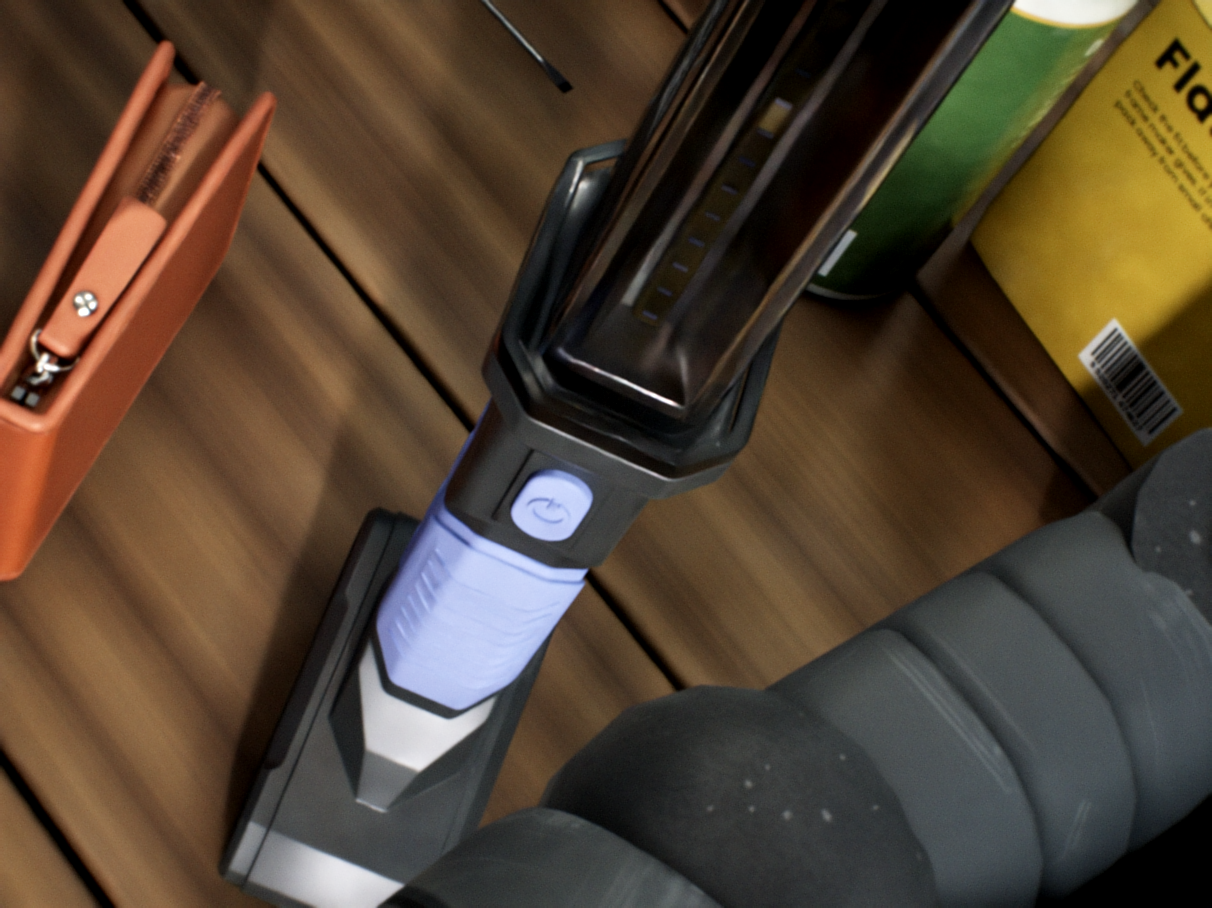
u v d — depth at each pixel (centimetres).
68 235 47.3
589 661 55.0
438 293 59.0
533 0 65.3
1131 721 11.5
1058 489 63.0
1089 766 11.3
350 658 48.9
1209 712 11.7
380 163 60.4
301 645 52.6
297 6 62.1
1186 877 12.6
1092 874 11.7
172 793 49.7
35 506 48.0
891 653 11.4
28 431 45.1
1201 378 60.7
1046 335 65.1
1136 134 59.5
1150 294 61.1
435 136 61.5
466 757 48.5
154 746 50.1
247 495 54.1
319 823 47.8
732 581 57.7
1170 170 59.0
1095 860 11.6
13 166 56.4
